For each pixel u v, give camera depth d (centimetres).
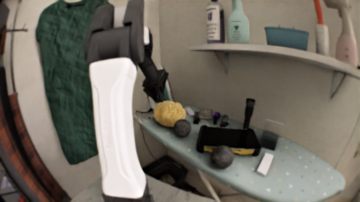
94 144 65.8
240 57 54.0
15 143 15.0
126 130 16.1
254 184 26.4
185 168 105.9
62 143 49.0
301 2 23.3
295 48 24.9
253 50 33.2
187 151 42.1
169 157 121.0
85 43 14.2
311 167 24.1
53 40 36.3
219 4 51.3
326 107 28.3
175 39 80.5
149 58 43.2
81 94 55.4
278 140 42.1
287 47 26.8
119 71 15.0
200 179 99.5
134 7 15.9
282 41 27.2
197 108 77.3
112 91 14.9
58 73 44.4
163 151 125.3
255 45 32.2
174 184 90.6
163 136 50.8
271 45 30.4
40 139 42.6
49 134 48.0
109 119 14.6
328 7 12.3
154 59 94.2
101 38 14.5
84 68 53.0
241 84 57.5
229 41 44.4
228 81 62.3
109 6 15.7
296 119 40.5
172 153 123.2
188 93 85.5
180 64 83.6
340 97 21.8
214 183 89.5
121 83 15.3
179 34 76.7
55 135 51.4
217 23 46.6
